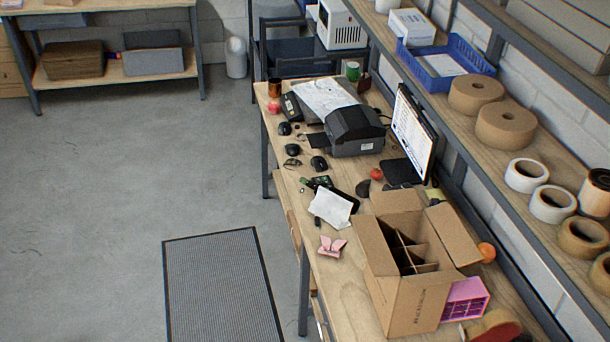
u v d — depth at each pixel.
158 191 3.624
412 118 2.258
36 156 3.882
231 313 2.855
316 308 2.643
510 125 1.540
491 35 1.875
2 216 3.387
